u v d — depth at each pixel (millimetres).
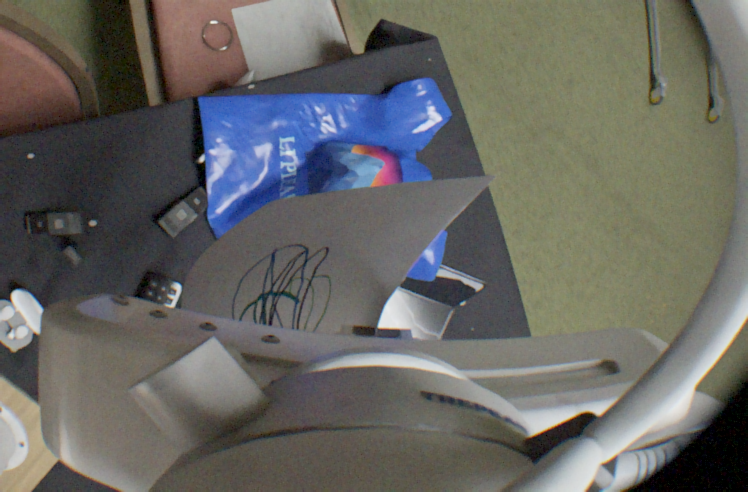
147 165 626
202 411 62
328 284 242
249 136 653
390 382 71
